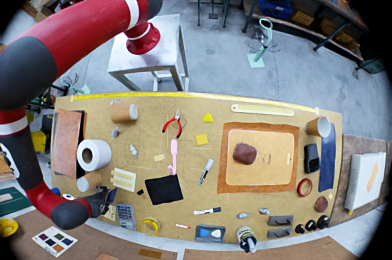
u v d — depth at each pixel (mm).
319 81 1372
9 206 376
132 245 524
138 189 628
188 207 604
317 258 340
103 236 535
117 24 208
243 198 583
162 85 1552
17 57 82
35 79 120
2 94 81
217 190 592
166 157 623
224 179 593
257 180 576
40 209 246
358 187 437
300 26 1212
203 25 1547
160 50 611
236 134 594
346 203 490
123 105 570
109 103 662
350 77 1300
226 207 588
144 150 633
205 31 1540
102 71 1646
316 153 524
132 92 652
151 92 642
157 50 612
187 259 479
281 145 572
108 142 652
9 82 84
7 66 74
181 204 607
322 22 1115
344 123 1305
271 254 465
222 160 598
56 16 109
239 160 562
